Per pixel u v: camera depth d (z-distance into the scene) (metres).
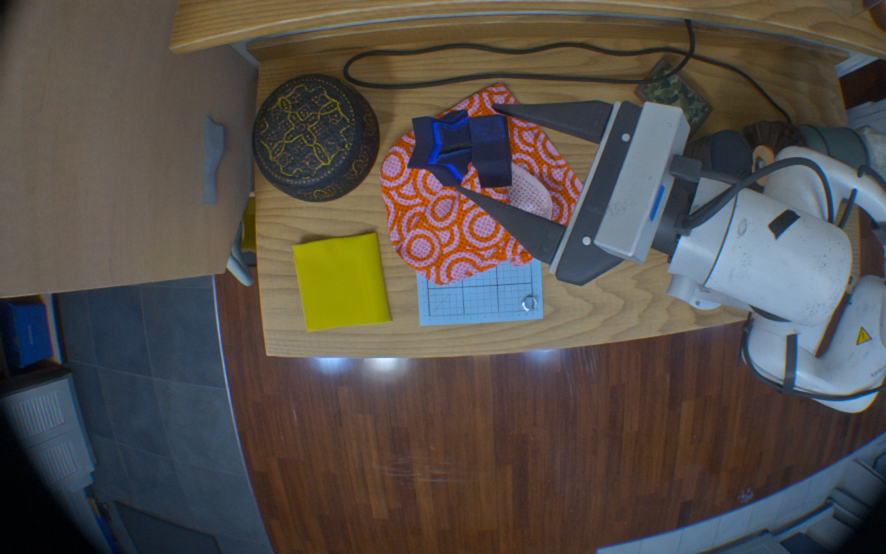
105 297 1.545
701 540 1.478
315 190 0.623
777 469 1.500
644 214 0.238
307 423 1.523
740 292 0.264
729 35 0.656
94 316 1.538
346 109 0.616
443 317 0.679
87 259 0.322
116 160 0.378
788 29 0.371
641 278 0.686
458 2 0.364
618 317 0.683
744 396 1.528
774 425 1.517
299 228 0.690
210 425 1.515
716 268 0.264
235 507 1.489
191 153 0.543
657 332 0.681
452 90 0.704
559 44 0.702
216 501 1.489
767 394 1.527
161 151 0.469
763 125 0.558
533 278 0.683
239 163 0.697
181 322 1.543
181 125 0.515
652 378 1.537
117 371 1.524
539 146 0.694
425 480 1.510
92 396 1.511
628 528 1.491
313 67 0.706
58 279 0.275
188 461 1.501
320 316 0.675
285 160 0.608
